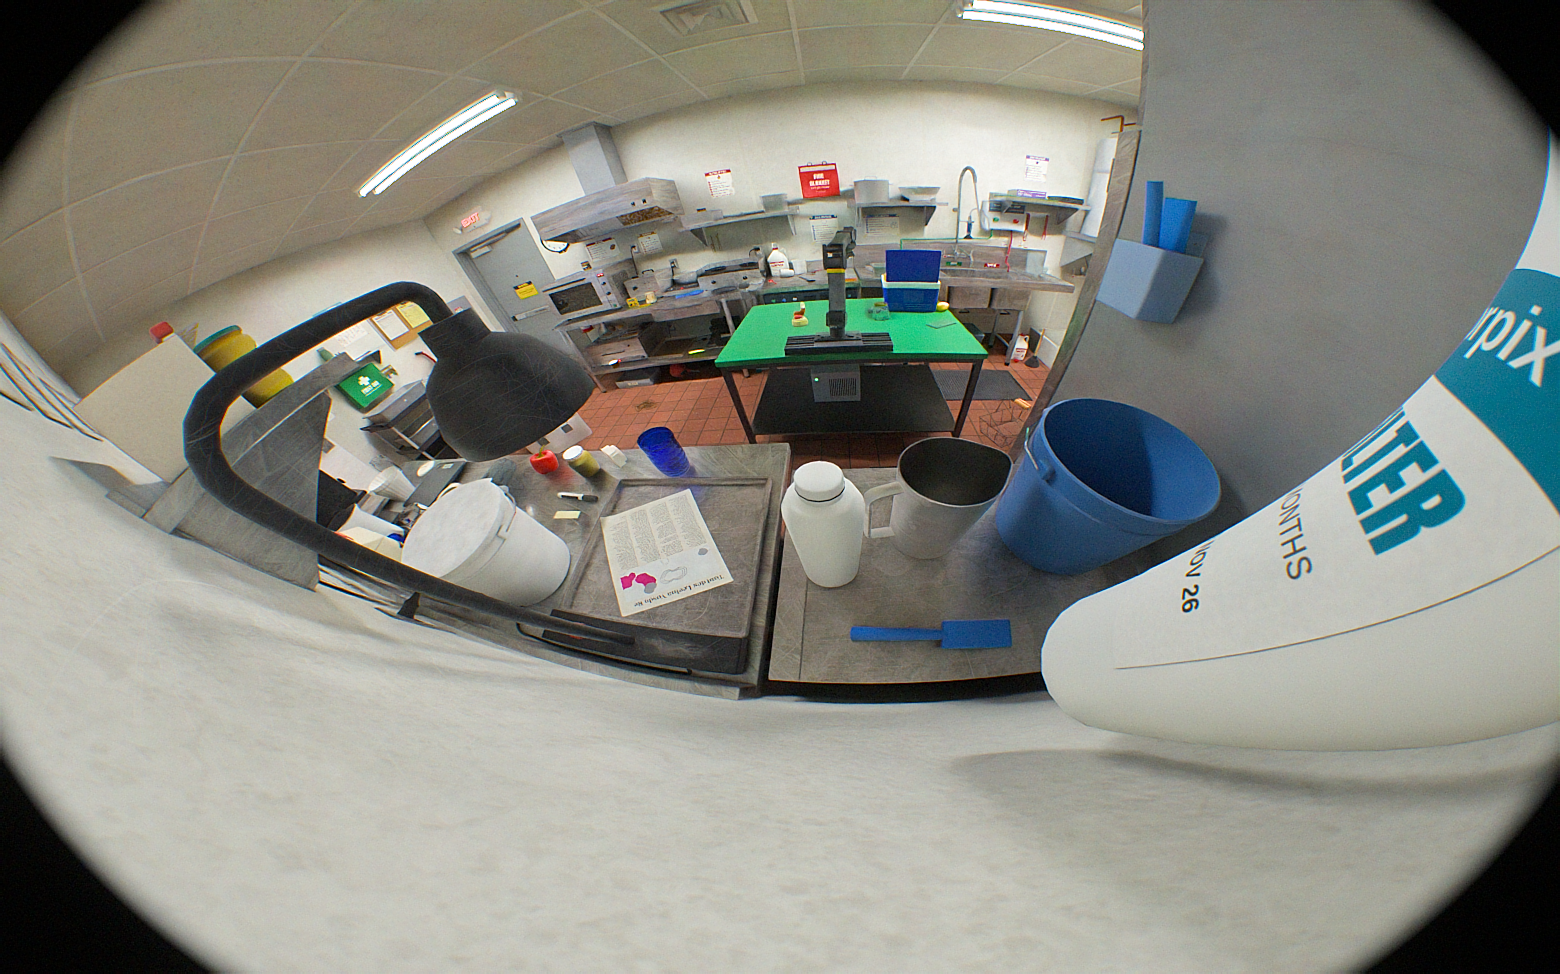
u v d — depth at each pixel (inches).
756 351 56.65
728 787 3.28
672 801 2.58
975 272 84.04
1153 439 13.77
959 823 2.00
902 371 86.17
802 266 88.66
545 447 89.13
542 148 52.64
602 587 22.29
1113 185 12.34
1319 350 5.16
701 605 20.69
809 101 48.08
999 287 74.55
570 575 23.93
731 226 82.67
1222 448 11.07
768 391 86.02
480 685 5.91
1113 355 18.97
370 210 39.78
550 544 23.13
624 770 3.33
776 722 8.79
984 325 105.06
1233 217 6.37
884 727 8.13
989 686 18.58
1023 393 86.45
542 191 67.29
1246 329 8.41
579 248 86.88
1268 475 8.38
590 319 88.66
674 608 20.66
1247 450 9.54
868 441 79.60
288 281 34.74
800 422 74.64
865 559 19.46
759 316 71.57
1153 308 13.71
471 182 56.47
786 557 20.28
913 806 2.62
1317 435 5.89
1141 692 2.03
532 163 58.37
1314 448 6.07
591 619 19.08
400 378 77.33
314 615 4.89
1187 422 13.37
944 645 13.67
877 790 3.28
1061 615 4.48
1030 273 79.22
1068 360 25.00
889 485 14.66
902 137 54.90
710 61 28.82
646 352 105.77
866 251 86.14
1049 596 15.46
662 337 115.61
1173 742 2.58
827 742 6.40
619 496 29.27
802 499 11.20
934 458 16.98
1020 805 2.15
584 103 35.24
